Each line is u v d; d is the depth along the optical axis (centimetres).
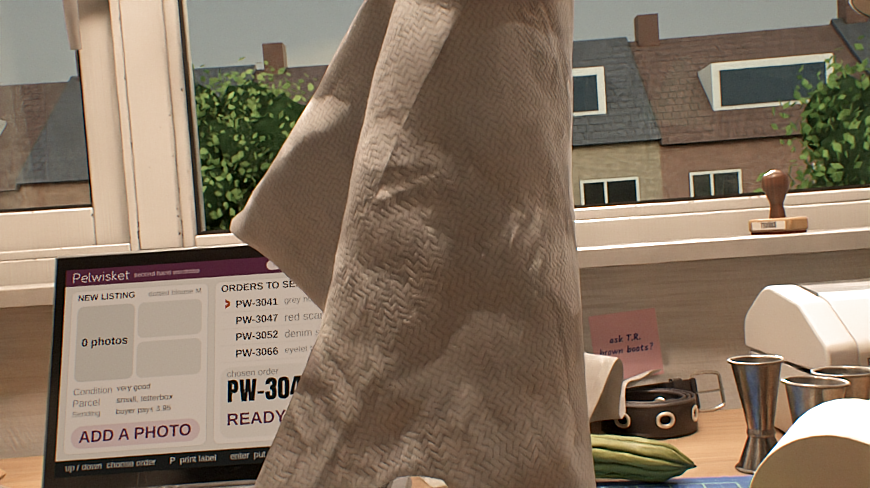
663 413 94.9
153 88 122.5
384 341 42.1
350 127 51.4
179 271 88.6
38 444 113.7
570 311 44.6
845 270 111.3
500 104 44.0
